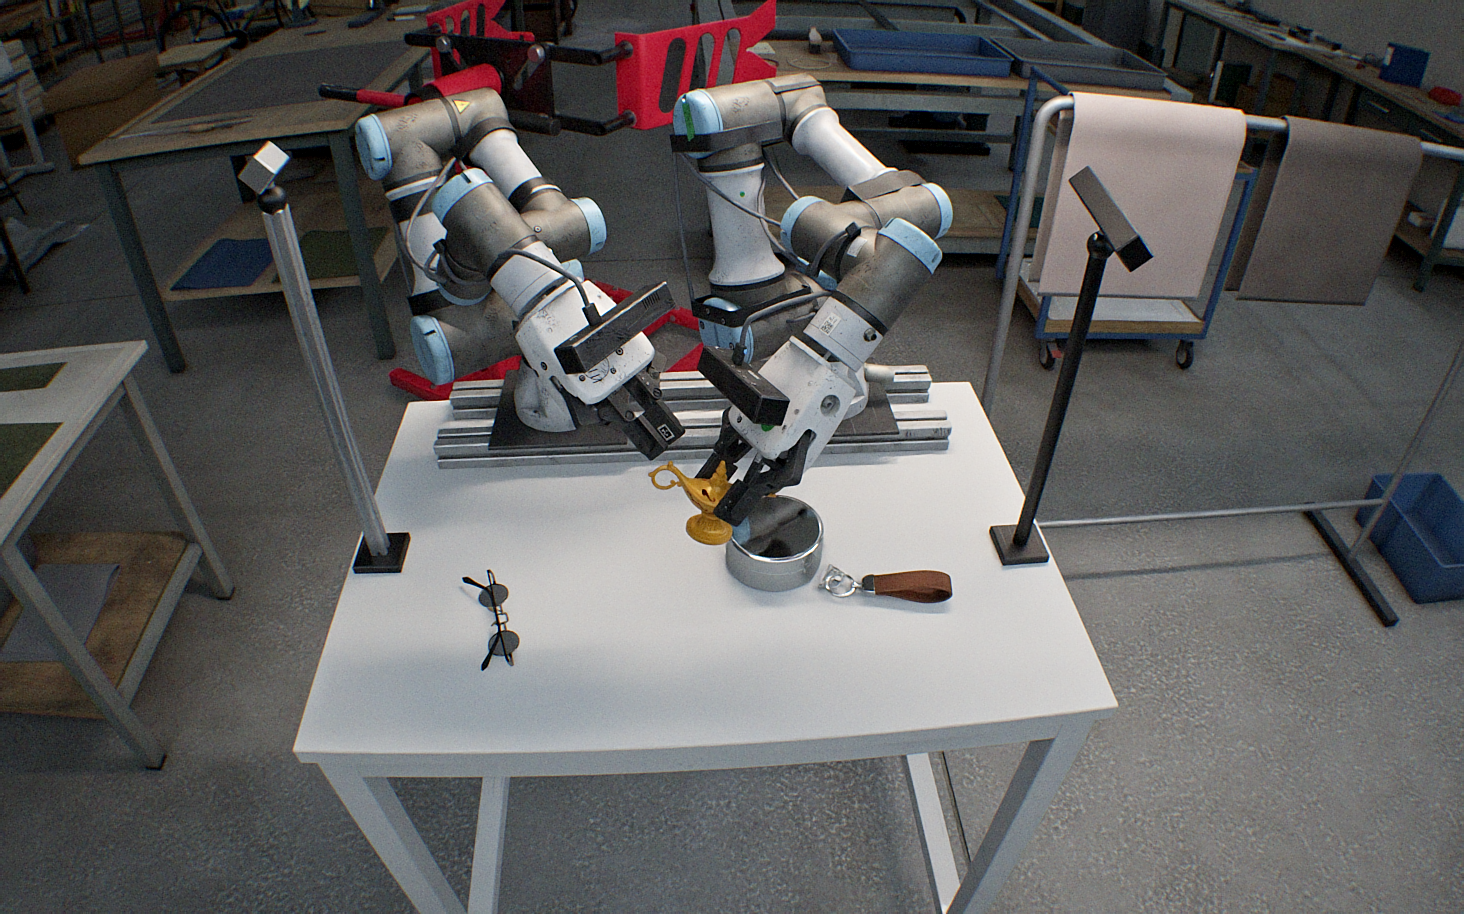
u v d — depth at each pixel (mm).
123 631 1700
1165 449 2679
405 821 953
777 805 1717
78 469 2465
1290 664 1991
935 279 3534
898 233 765
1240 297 1621
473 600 947
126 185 4576
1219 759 1784
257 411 2730
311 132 2399
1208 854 1603
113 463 2495
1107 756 1803
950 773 1778
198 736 1749
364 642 892
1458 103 3773
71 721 1735
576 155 4634
